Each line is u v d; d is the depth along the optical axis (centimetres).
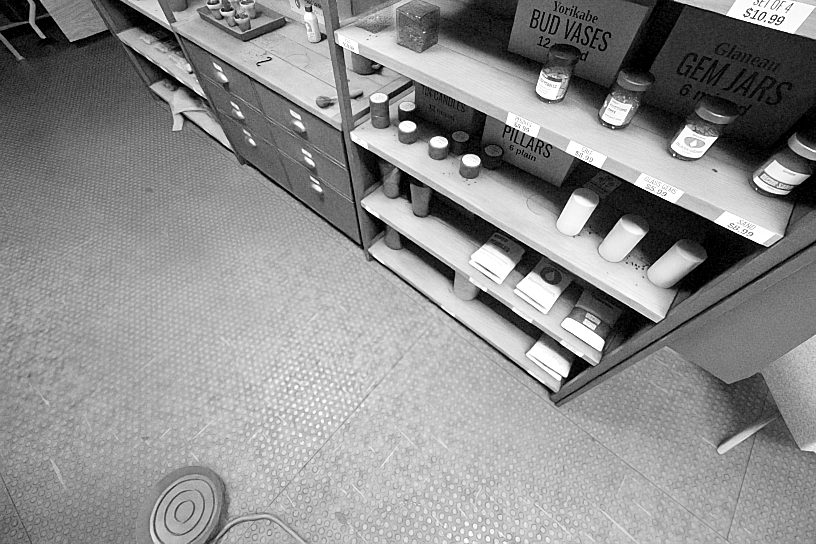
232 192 228.4
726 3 47.0
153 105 281.2
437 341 173.3
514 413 155.1
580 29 80.6
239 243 205.4
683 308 81.5
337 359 167.6
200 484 136.1
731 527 133.3
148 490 137.6
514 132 109.5
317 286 189.9
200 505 132.4
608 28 77.2
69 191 227.1
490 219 106.8
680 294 91.1
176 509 131.3
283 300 184.9
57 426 149.9
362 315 180.7
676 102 77.3
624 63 83.0
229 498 136.4
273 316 179.7
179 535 127.4
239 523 132.1
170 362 165.8
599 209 107.4
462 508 135.6
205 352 168.7
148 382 160.6
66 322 176.5
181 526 128.8
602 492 139.1
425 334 175.3
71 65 313.7
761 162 70.3
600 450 147.4
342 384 161.2
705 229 103.5
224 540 129.3
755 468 144.4
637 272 94.7
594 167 118.1
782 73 64.2
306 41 160.7
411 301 185.5
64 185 230.1
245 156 227.1
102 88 293.9
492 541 130.1
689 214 106.7
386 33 99.3
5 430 148.8
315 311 181.6
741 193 65.3
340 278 192.9
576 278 132.5
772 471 143.9
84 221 213.2
